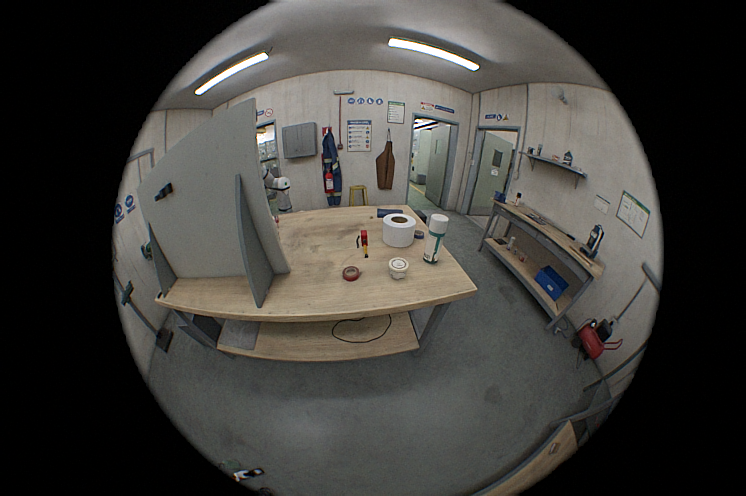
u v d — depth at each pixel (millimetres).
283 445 352
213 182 277
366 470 324
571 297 1101
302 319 419
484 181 3113
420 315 1384
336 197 2953
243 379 661
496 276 1824
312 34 476
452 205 3686
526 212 1520
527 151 1395
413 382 890
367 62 1364
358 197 3141
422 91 2016
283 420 522
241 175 307
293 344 847
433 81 1878
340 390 812
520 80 881
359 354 859
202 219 319
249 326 867
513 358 931
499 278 1791
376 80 1788
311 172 2618
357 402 754
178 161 158
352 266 575
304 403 679
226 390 506
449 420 625
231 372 658
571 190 1006
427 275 578
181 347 510
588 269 631
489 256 2197
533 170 1519
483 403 681
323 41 668
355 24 452
